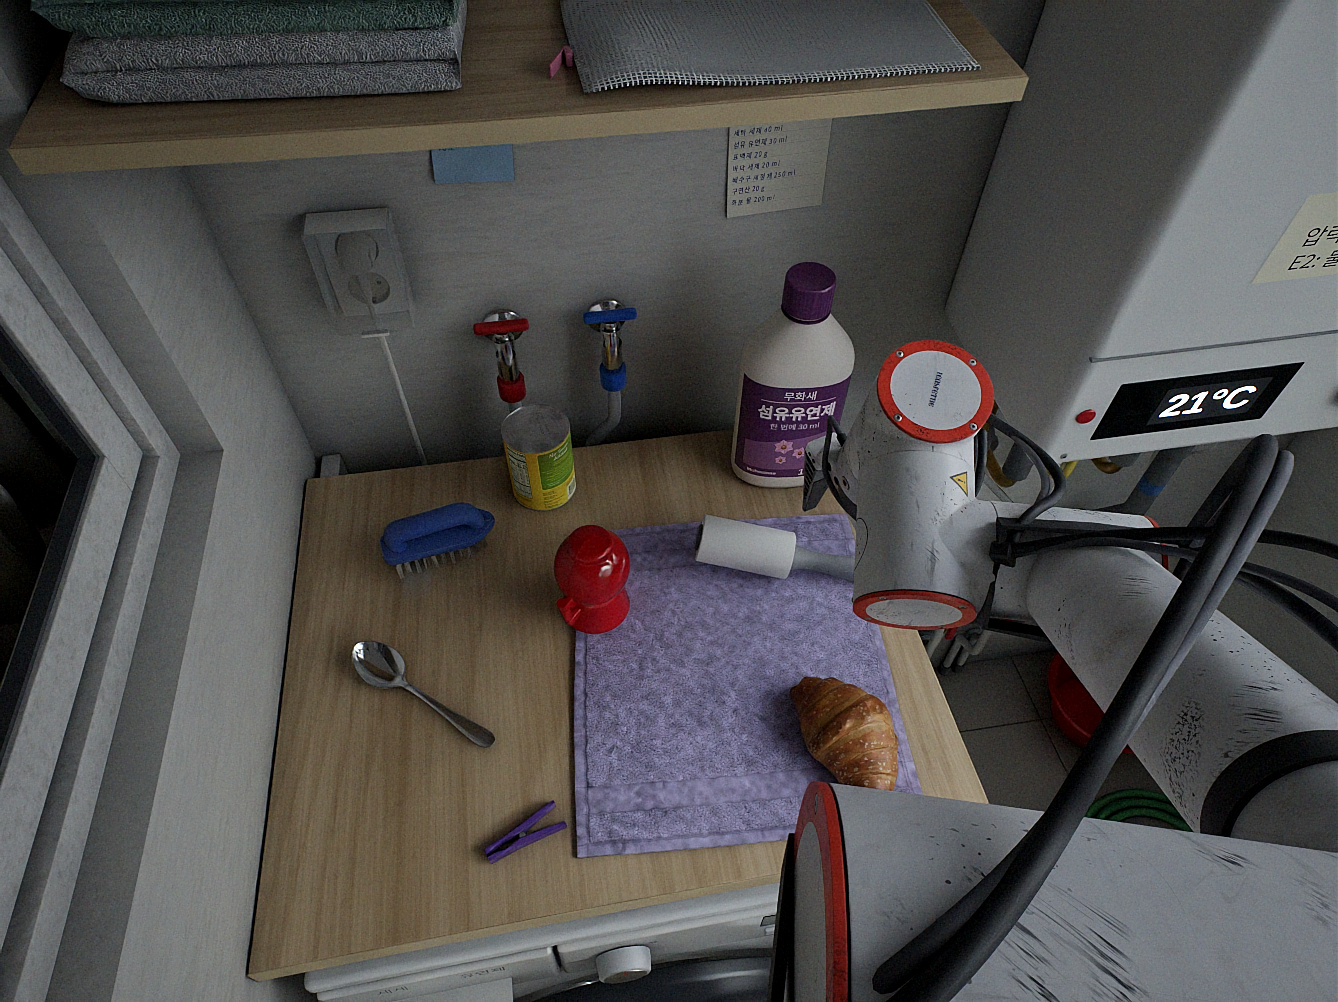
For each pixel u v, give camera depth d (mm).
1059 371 870
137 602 702
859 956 192
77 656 630
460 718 860
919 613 587
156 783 622
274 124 565
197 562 740
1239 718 352
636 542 1001
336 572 976
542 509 1032
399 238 906
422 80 581
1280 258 765
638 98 593
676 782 825
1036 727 1835
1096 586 488
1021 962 192
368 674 888
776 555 932
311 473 1095
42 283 633
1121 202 753
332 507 1034
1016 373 949
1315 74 634
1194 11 654
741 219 957
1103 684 442
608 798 815
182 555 745
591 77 596
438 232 908
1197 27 653
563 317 1018
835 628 932
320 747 849
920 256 1039
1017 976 190
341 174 844
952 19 671
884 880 204
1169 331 813
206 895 677
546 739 855
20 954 528
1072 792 213
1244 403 915
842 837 216
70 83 557
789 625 934
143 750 637
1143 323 799
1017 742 1814
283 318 956
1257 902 207
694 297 1028
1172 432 935
